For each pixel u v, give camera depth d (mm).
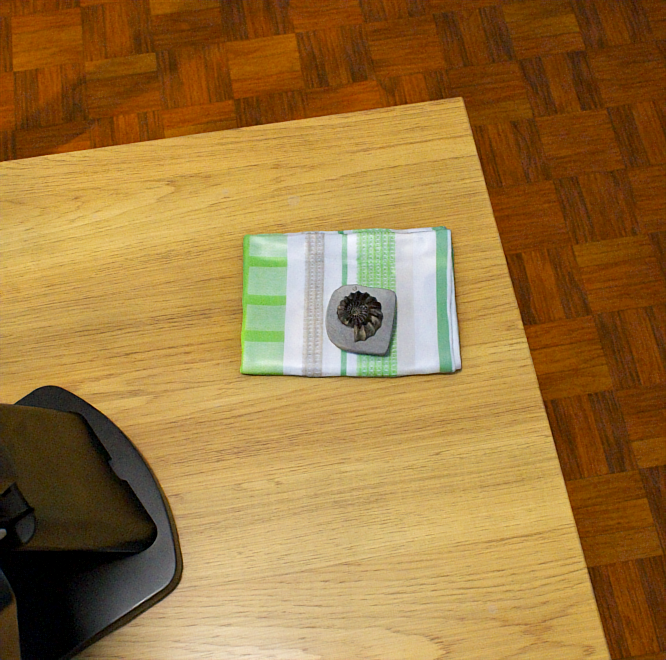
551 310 1920
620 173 2044
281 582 969
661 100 2116
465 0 2233
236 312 1088
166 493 1007
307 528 990
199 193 1150
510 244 1980
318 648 944
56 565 956
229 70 2163
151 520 969
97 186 1155
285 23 2213
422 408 1040
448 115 1189
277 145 1175
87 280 1106
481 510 995
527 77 2145
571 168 2050
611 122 2095
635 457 1799
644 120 2096
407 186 1150
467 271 1104
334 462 1017
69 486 880
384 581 968
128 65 2172
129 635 951
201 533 990
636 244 1976
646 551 1731
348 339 1034
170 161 1168
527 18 2210
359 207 1139
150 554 959
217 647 945
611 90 2128
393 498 1002
